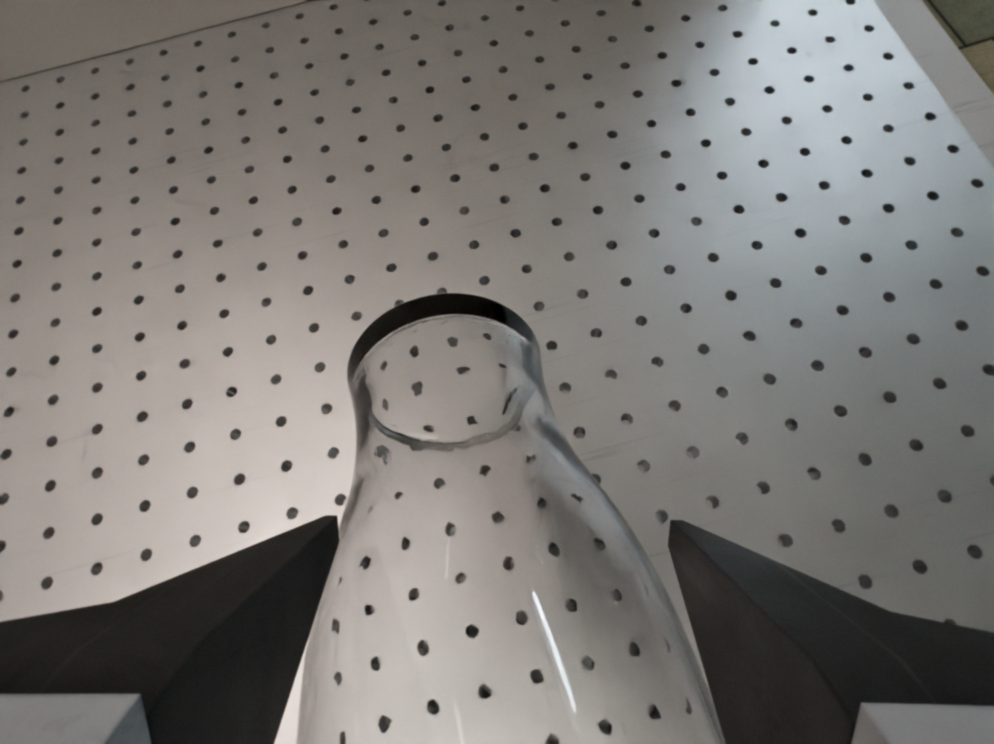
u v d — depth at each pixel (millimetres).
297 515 307
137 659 62
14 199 386
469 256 340
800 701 66
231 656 73
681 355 307
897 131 343
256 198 372
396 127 380
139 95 410
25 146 402
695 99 365
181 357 333
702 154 350
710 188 341
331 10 423
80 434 322
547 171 356
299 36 416
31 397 333
